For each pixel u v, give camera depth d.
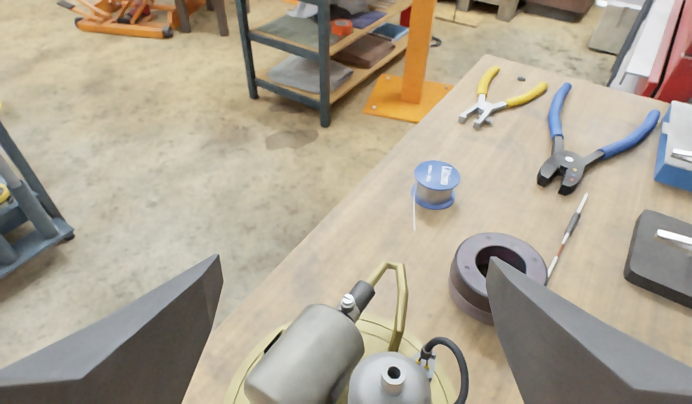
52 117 2.113
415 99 2.223
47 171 1.821
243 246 1.544
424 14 1.922
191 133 2.035
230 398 0.260
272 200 1.717
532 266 0.320
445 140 0.489
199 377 0.289
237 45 2.729
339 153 1.943
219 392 0.282
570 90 0.577
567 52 2.745
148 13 2.991
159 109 2.180
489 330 0.318
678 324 0.325
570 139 0.495
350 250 0.371
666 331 0.320
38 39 2.741
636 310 0.333
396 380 0.180
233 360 0.298
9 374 0.072
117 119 2.110
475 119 0.521
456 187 0.431
